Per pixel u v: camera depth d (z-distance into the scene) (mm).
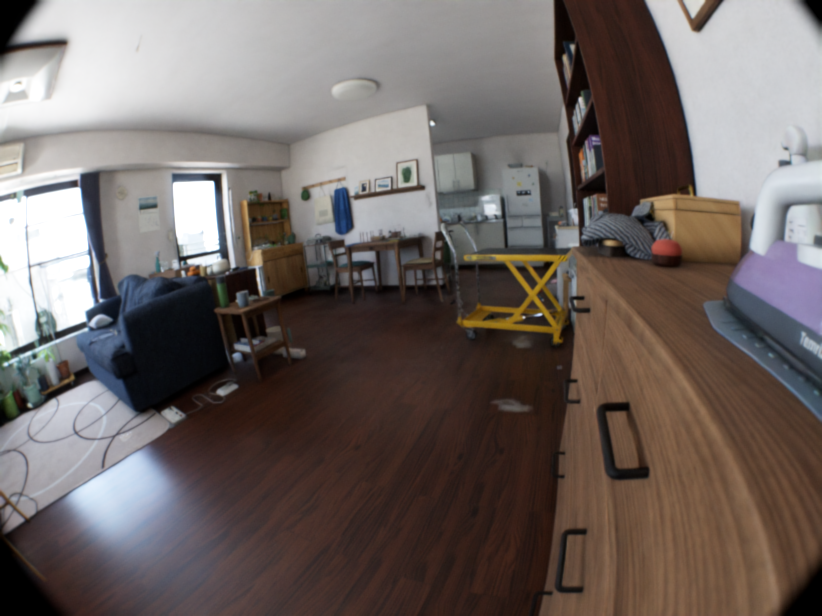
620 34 570
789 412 60
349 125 4078
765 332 120
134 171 2330
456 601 521
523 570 588
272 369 2071
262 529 753
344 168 4277
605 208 1067
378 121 3916
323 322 3147
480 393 1599
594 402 446
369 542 746
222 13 1080
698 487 90
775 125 213
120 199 2218
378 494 961
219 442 1214
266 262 4121
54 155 1157
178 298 1678
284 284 4472
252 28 1378
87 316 1724
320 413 1513
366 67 2429
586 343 585
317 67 2252
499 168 5561
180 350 1668
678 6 330
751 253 155
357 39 1892
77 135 1363
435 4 1494
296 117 3430
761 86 205
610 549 185
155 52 1113
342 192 4324
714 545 54
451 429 1322
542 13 1508
